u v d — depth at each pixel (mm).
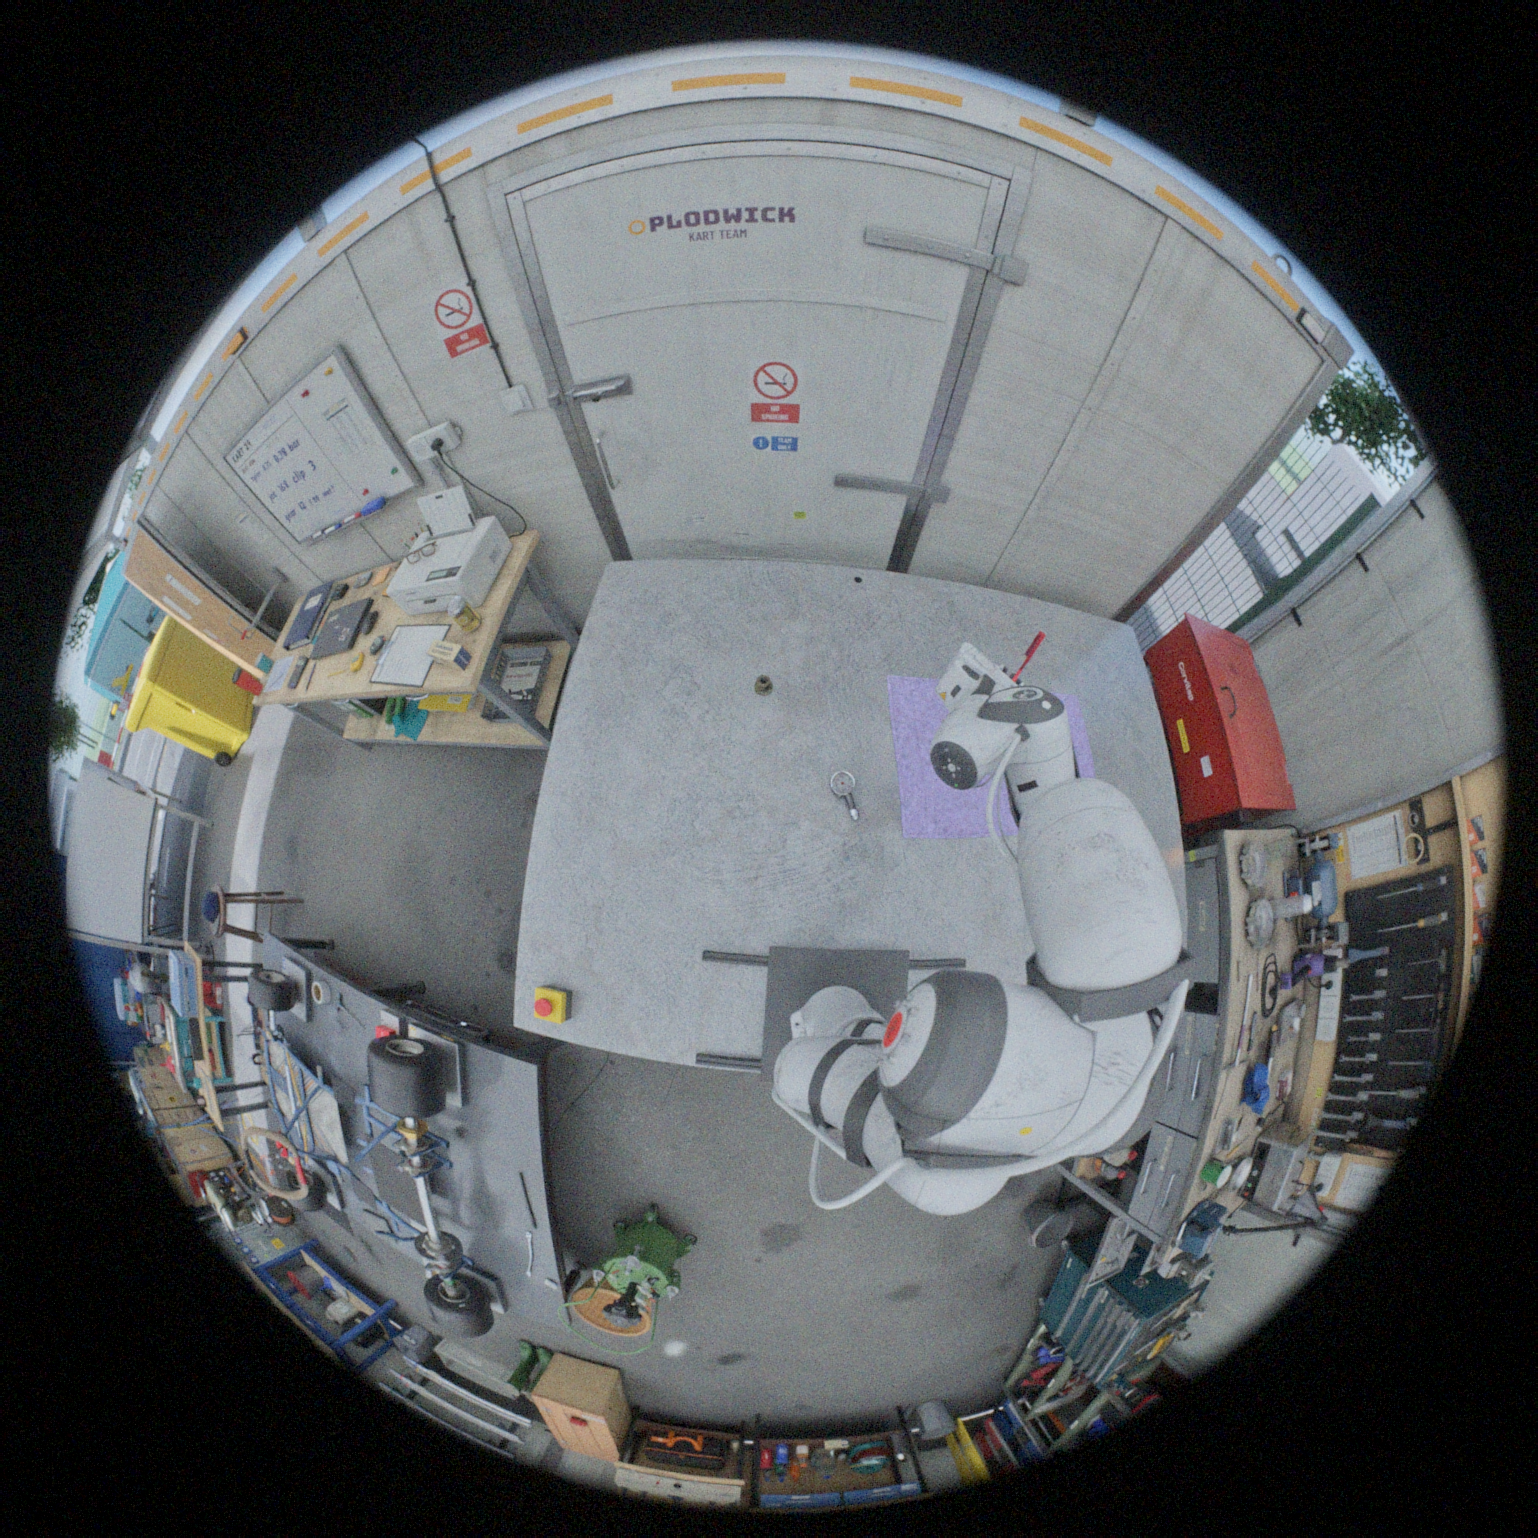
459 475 862
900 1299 1001
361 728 1597
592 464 977
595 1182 1231
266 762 1785
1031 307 453
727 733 987
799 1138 1345
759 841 914
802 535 1274
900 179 237
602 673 1035
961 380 686
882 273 464
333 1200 590
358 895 1566
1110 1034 171
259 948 1365
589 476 1020
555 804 930
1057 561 1204
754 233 391
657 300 534
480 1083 990
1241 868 809
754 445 951
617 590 1121
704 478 1062
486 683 1107
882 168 219
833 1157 1315
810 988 798
